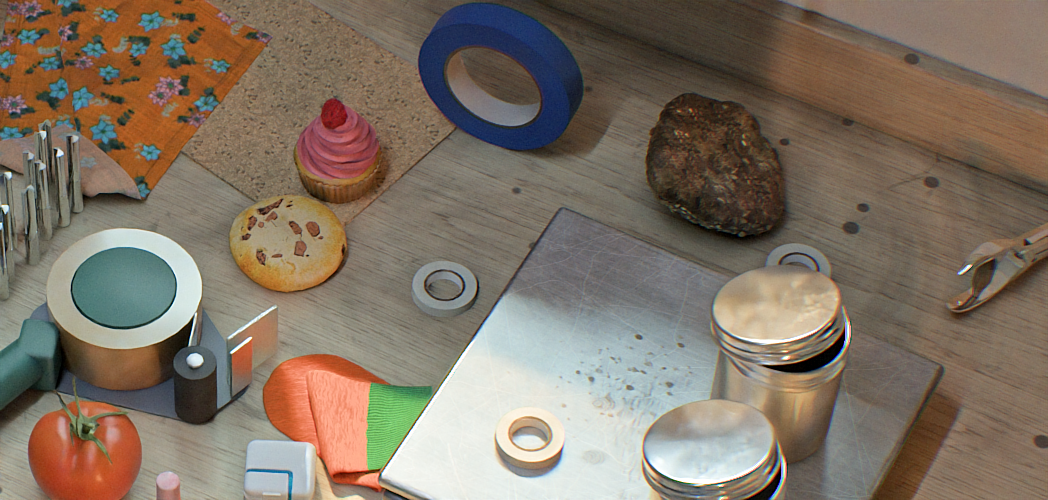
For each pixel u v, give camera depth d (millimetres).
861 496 2104
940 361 2240
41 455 2140
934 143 2358
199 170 2376
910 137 2367
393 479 2125
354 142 2315
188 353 2193
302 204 2322
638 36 2444
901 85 2334
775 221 2305
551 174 2363
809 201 2338
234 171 2370
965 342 2250
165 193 2362
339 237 2305
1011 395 2218
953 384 2226
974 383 2226
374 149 2328
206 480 2192
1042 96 2292
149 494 2186
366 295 2294
